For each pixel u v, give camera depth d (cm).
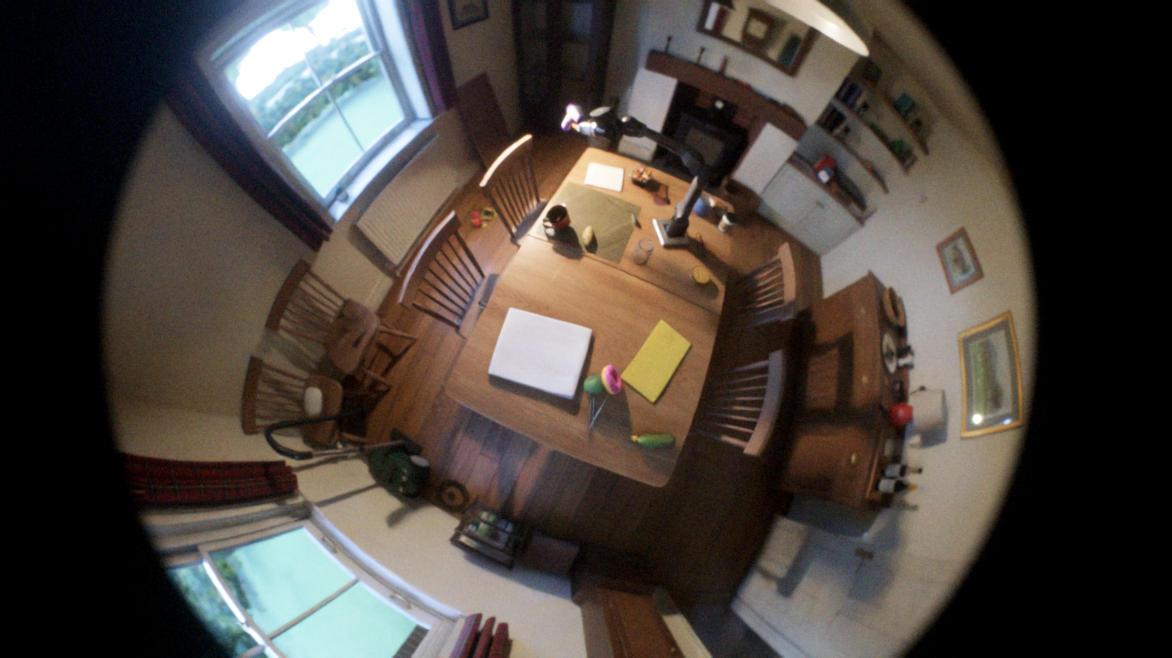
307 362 122.2
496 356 94.3
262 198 53.3
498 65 154.8
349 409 155.1
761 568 112.8
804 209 181.2
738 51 91.4
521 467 152.0
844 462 87.2
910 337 80.5
